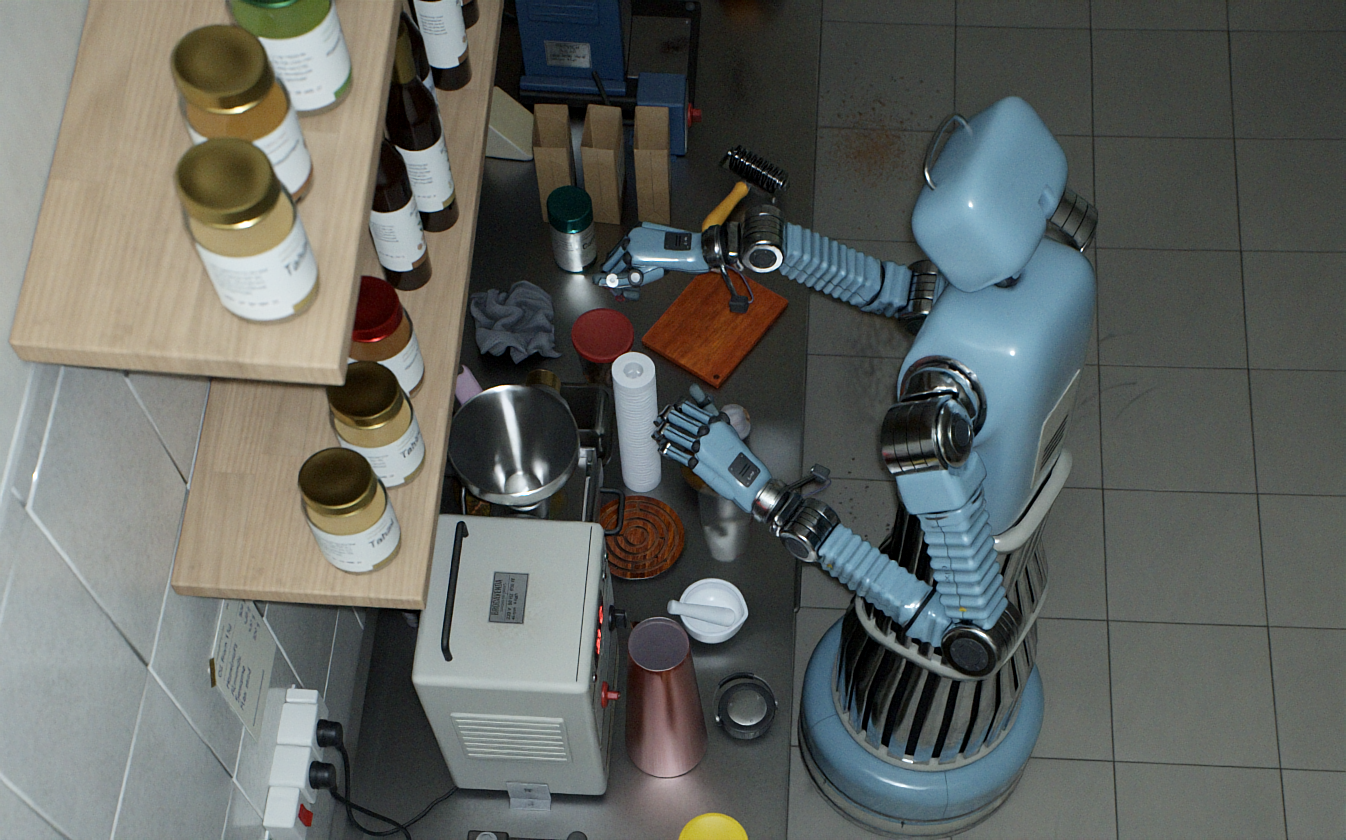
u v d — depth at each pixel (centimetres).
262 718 172.5
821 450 335.0
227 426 151.4
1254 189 363.4
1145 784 305.2
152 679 141.9
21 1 116.1
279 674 178.4
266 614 173.0
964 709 258.4
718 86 266.1
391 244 151.9
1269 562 325.2
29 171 117.2
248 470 149.5
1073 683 313.8
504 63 267.1
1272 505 330.6
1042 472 212.6
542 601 187.7
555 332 246.2
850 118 370.7
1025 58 378.2
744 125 263.0
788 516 212.1
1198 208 361.3
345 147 121.6
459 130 166.2
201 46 111.0
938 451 187.1
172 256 117.2
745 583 229.1
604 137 249.6
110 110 122.3
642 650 200.8
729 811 214.7
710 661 223.9
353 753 206.3
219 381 153.3
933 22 382.2
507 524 191.8
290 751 177.9
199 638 153.0
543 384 205.4
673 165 259.5
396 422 144.2
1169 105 372.9
